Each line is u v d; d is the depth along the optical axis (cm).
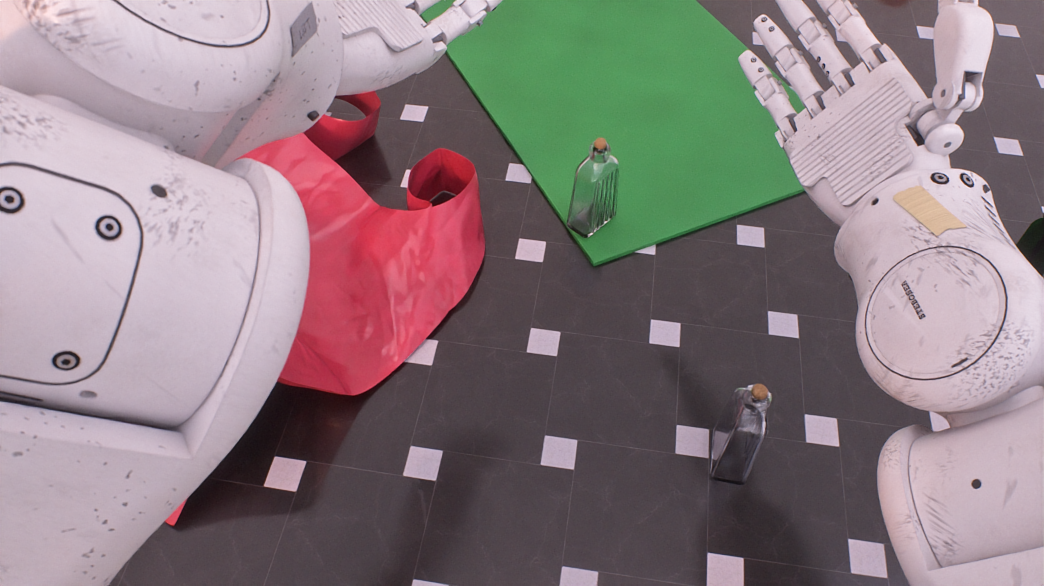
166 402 19.5
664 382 57.1
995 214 38.1
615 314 60.8
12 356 17.0
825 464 53.1
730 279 62.9
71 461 18.0
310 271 62.9
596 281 62.7
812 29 48.5
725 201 67.6
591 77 77.9
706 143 72.1
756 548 49.6
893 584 48.2
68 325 17.2
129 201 17.9
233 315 19.2
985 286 31.7
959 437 32.6
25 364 17.3
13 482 17.6
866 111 43.0
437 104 76.0
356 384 56.1
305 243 20.5
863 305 35.9
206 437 19.5
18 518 18.1
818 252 64.7
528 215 67.1
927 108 40.5
